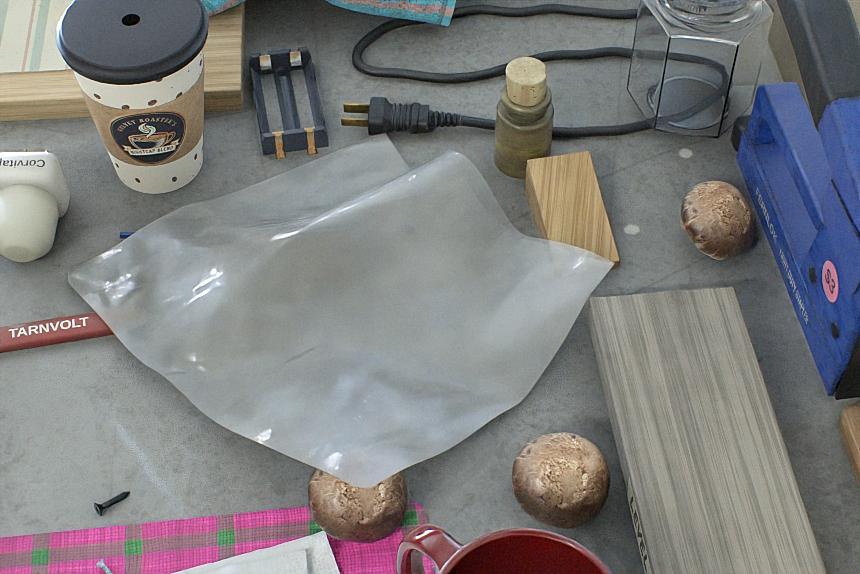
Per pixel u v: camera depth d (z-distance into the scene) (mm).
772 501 680
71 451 735
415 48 936
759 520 673
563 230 815
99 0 793
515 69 816
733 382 727
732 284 810
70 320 781
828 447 740
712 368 733
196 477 726
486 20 955
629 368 733
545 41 942
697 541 666
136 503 716
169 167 834
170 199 849
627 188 857
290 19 954
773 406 756
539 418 751
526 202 849
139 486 722
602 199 826
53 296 801
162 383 763
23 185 803
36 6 932
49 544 699
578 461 694
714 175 864
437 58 930
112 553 696
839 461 734
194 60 784
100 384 763
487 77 914
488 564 610
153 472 728
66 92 882
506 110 833
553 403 757
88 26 779
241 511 714
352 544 700
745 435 706
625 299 764
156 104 786
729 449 700
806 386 765
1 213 793
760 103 823
